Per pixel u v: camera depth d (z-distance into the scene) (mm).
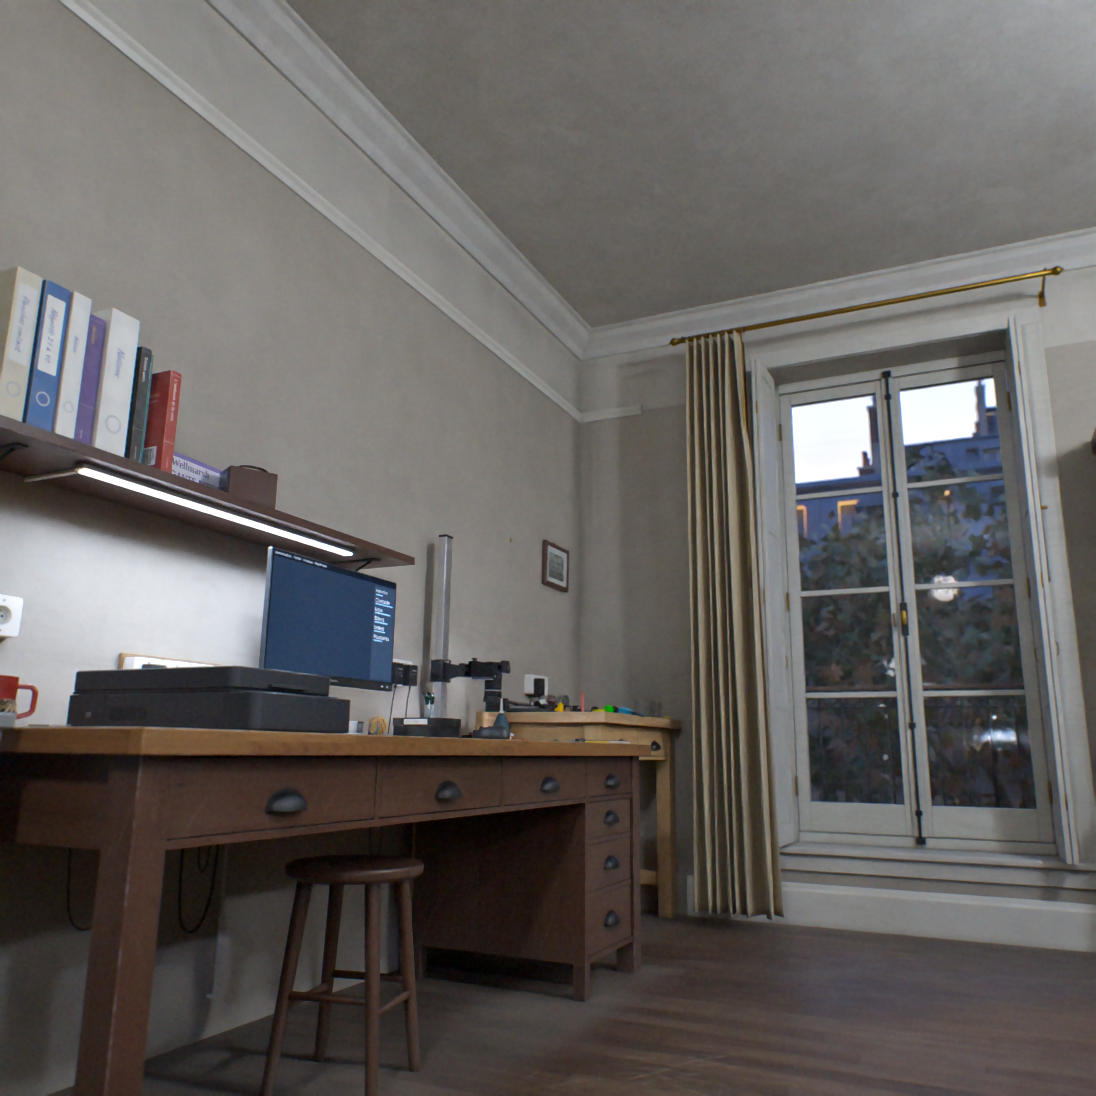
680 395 4624
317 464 2853
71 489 2050
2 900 1843
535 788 2470
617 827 2979
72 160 2136
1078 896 3477
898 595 4175
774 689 3991
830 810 4128
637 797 3149
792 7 2725
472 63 2963
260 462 2623
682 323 4624
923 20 2767
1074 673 3617
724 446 4149
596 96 3106
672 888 4041
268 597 2238
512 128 3271
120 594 2157
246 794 1515
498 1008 2570
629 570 4552
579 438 4822
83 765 1402
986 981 2950
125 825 1311
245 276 2630
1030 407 3888
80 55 2181
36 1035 1883
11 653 1903
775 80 3021
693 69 2977
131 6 2334
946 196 3636
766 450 4288
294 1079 2000
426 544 3384
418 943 2910
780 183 3567
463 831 2921
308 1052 2178
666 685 4349
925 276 4138
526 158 3436
